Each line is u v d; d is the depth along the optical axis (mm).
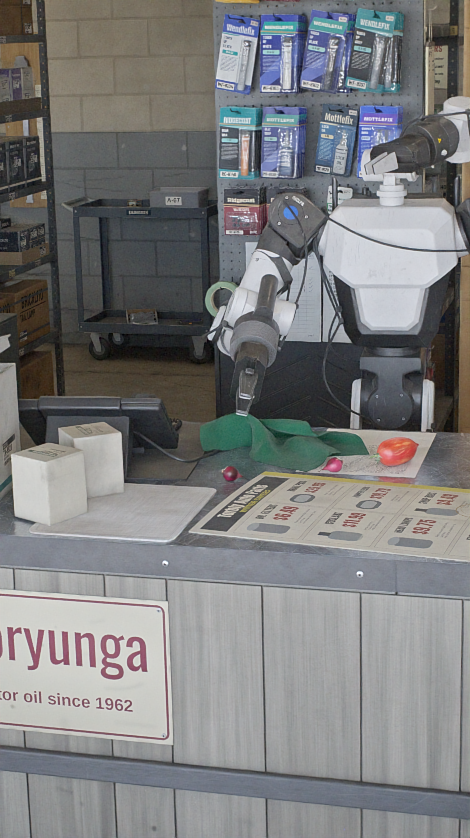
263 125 4241
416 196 3259
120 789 2395
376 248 3092
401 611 2200
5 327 5121
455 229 3124
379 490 2496
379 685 2238
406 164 2891
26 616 2358
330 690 2260
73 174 8526
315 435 2761
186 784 2344
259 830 2350
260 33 4328
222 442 2772
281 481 2560
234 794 2327
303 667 2262
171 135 8326
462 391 4498
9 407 2553
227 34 4290
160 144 8355
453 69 5100
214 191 8345
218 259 8435
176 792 2371
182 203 8046
